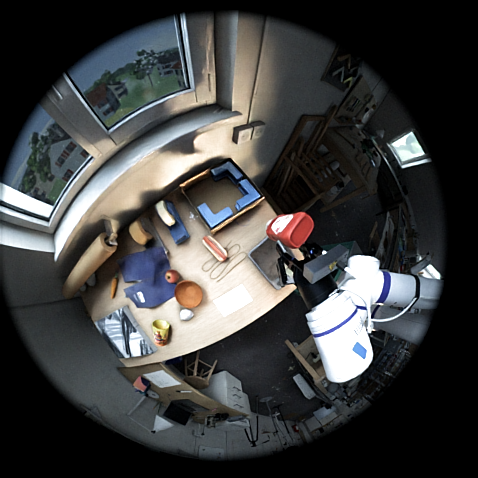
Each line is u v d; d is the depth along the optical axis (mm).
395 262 582
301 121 516
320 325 135
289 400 886
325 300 154
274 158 934
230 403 548
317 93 281
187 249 558
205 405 457
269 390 1028
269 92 279
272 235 317
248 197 529
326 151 1644
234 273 543
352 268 199
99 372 301
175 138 313
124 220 537
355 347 68
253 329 1282
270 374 1122
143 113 234
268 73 180
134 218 585
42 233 186
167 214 455
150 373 529
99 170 302
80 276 345
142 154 303
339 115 496
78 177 247
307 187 1576
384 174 1327
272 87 252
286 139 713
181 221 554
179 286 502
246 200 527
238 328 501
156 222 577
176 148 390
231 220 558
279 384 1053
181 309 515
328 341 109
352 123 550
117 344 421
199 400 476
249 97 290
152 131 323
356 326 90
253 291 530
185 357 1198
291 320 1290
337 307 129
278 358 1183
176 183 581
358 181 731
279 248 275
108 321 447
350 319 103
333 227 1485
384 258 942
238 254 553
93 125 147
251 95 282
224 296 526
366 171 660
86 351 366
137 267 504
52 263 252
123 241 562
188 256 553
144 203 548
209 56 121
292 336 1246
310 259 229
